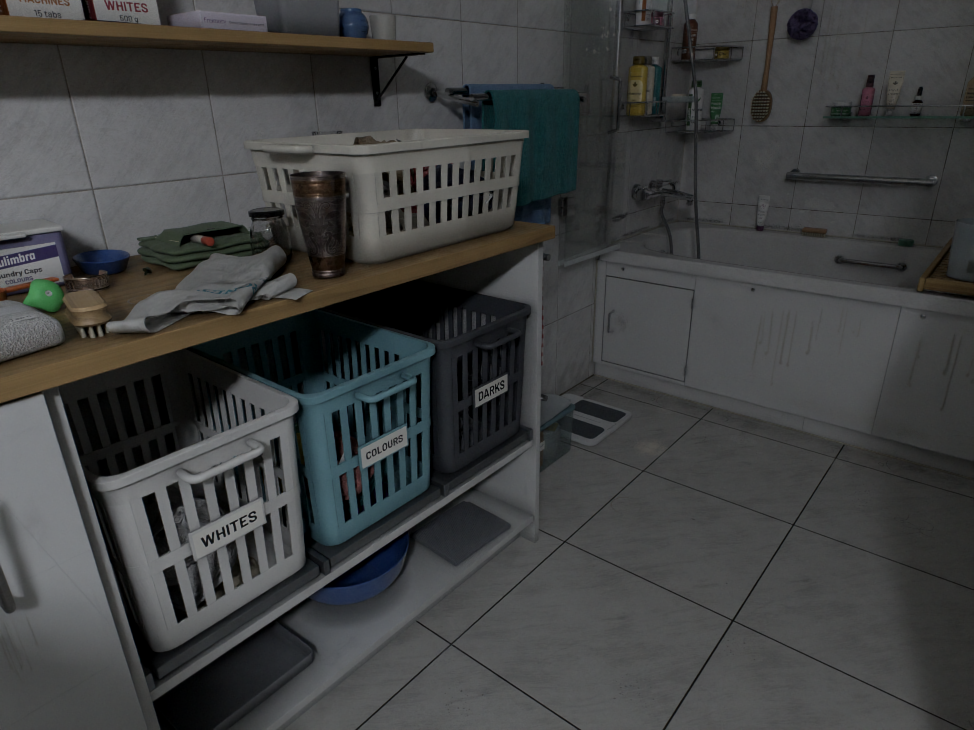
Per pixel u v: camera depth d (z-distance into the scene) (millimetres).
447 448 1406
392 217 1104
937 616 1484
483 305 1592
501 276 1542
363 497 1228
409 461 1428
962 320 1869
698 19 2760
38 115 1071
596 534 1787
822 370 2163
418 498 1365
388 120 1630
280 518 1199
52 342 760
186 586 975
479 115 1744
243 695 1217
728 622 1481
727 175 2879
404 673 1369
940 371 1944
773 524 1811
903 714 1254
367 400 1114
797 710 1267
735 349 2335
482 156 1240
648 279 2473
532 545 1749
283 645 1327
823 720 1245
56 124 1093
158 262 1143
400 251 1145
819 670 1353
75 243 1156
